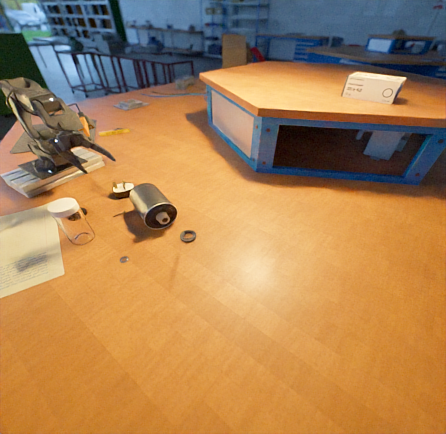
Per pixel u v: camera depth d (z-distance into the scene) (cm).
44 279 45.3
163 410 30.6
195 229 56.8
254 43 813.3
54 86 514.5
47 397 31.5
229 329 38.8
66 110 50.4
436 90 81.2
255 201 65.9
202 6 849.6
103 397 31.6
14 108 55.7
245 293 43.9
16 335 37.4
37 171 67.1
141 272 47.0
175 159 84.3
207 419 30.0
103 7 526.3
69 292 43.4
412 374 34.3
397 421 30.2
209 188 70.5
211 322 39.6
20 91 49.7
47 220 58.2
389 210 63.9
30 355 35.3
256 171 78.0
